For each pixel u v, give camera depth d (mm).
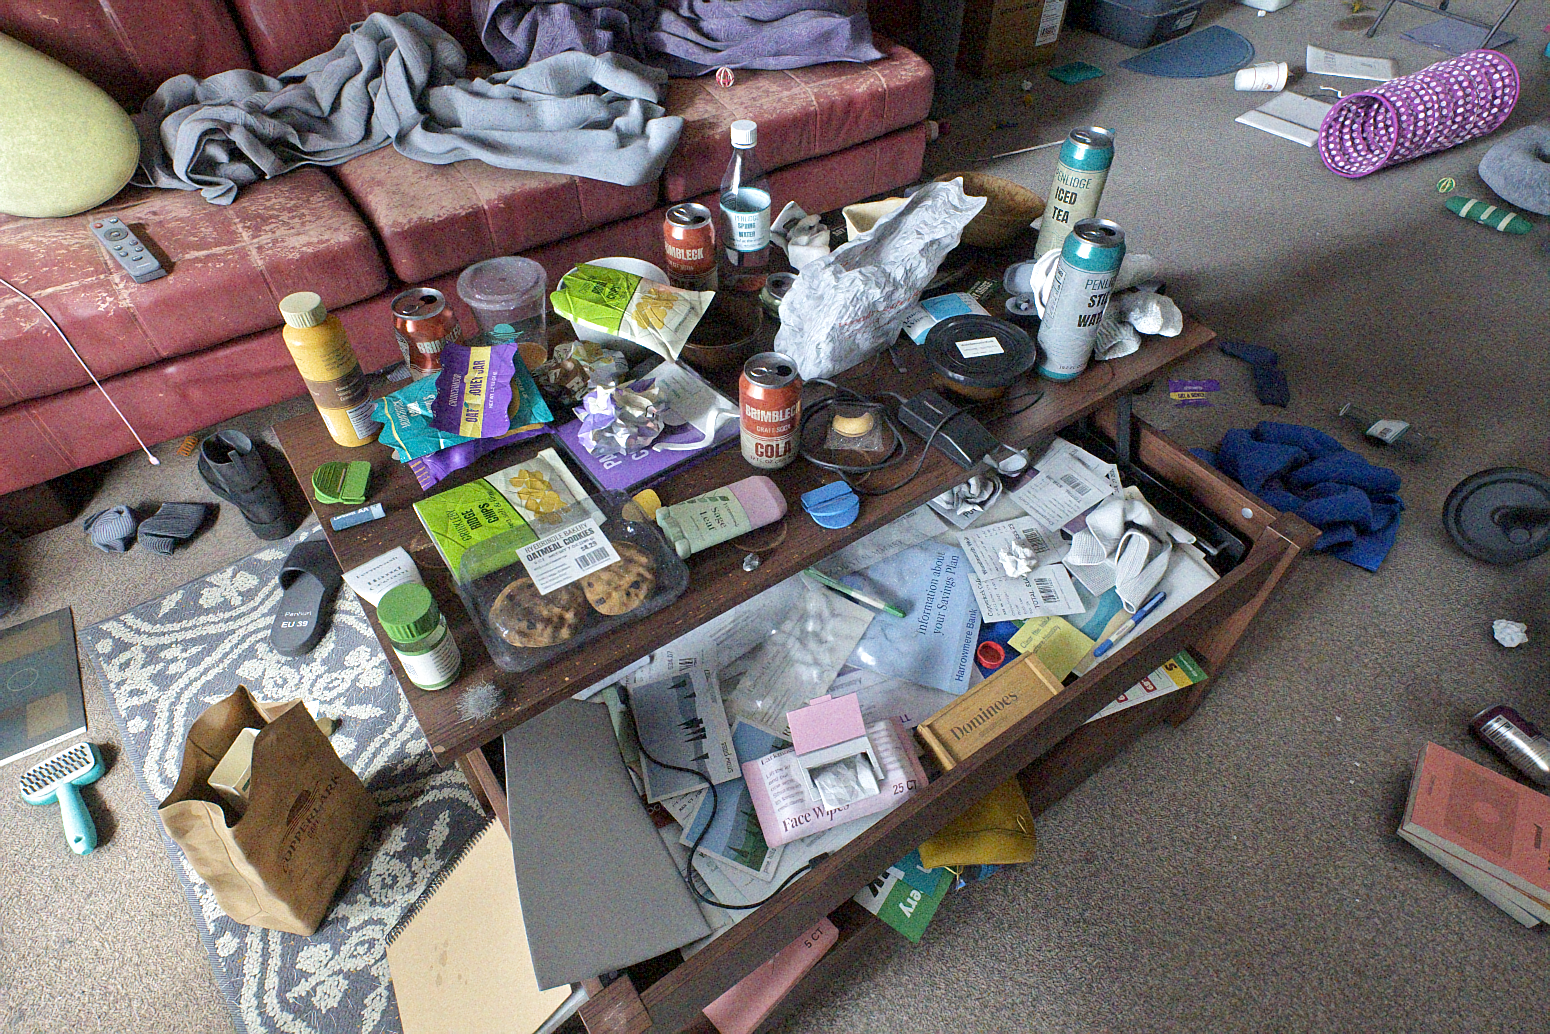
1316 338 2198
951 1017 1177
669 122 1903
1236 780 1409
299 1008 1168
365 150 1836
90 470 1828
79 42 1721
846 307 1021
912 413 1002
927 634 1084
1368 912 1279
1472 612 1640
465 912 1116
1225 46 3422
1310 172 2773
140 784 1367
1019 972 1215
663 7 2191
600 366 1017
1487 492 1688
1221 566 1229
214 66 1857
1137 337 1113
